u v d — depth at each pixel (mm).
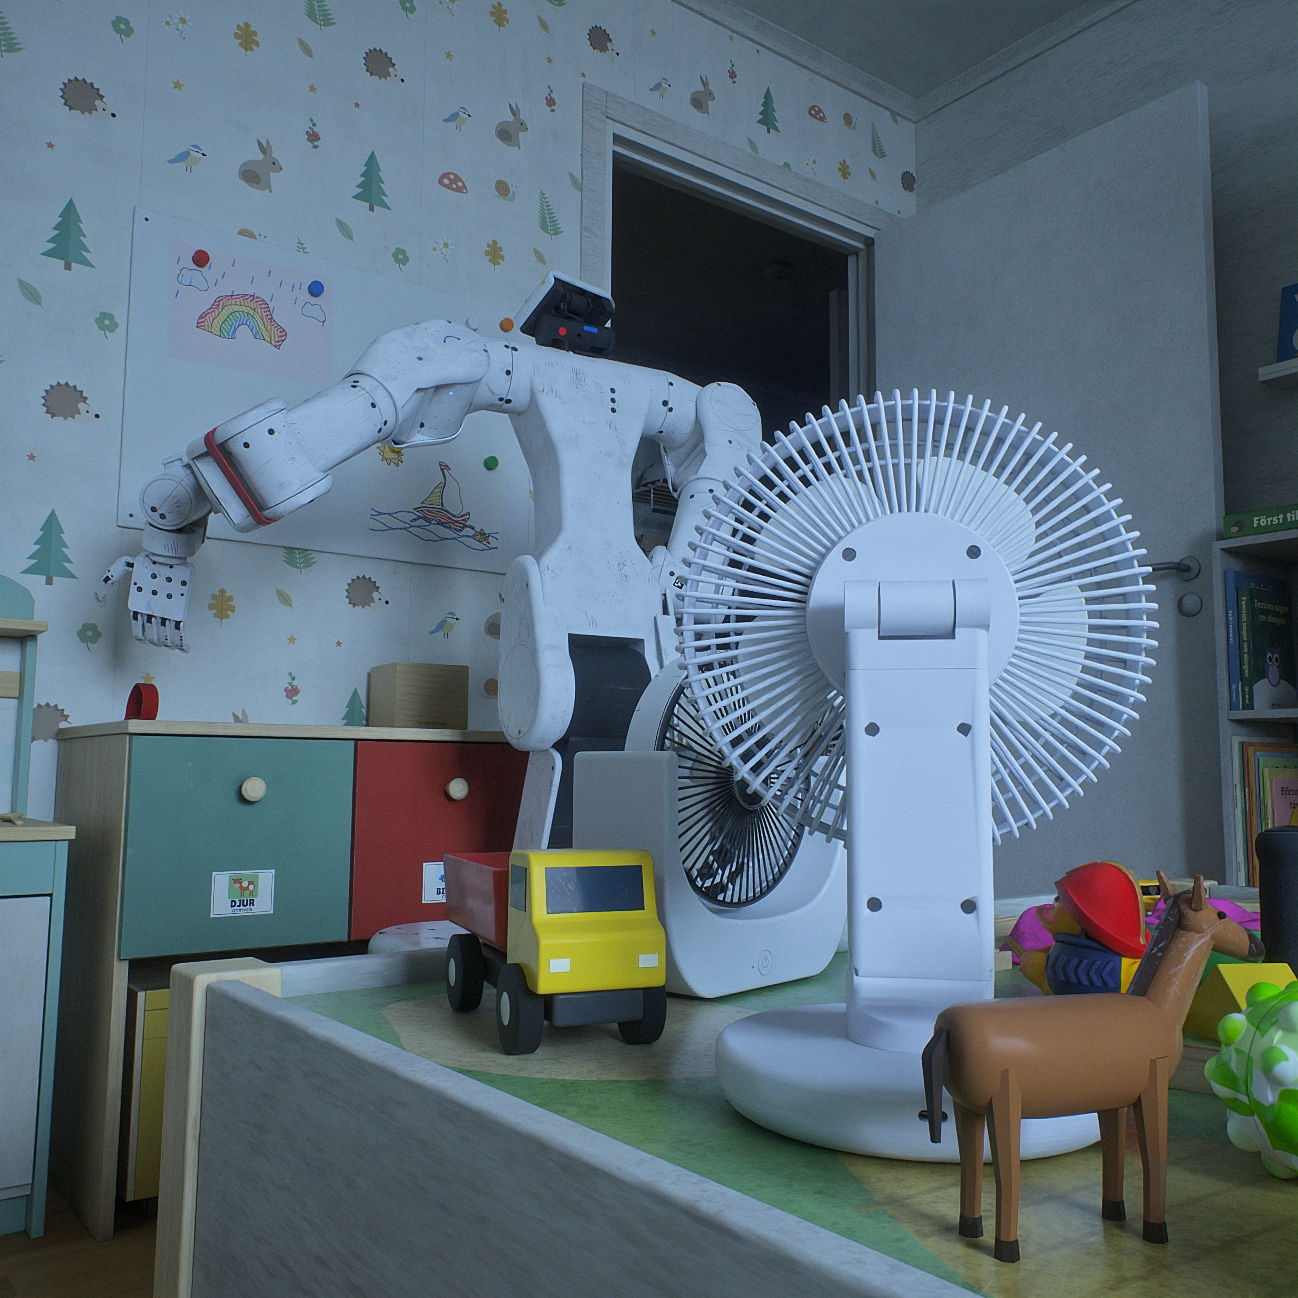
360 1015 654
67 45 2018
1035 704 500
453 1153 426
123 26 2076
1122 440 2576
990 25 3014
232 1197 598
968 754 444
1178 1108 484
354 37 2343
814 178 3120
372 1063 483
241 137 2188
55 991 1560
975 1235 346
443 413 1575
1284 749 2310
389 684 2125
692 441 1781
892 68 3198
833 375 3555
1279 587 2393
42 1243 1509
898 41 3081
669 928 671
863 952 443
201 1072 650
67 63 2015
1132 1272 323
